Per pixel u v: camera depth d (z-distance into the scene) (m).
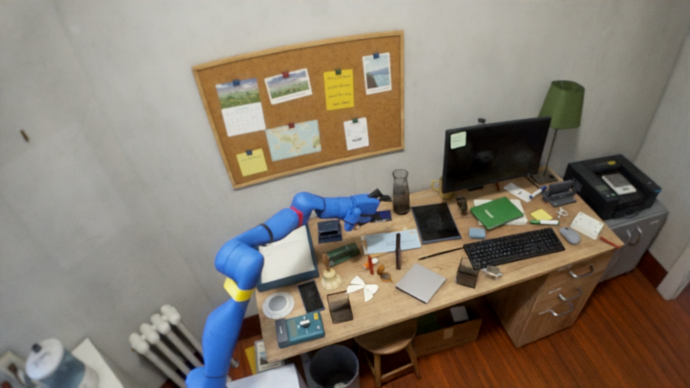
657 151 2.161
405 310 1.391
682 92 1.845
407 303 1.411
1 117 0.713
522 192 1.865
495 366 2.087
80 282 1.149
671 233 2.255
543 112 1.642
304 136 1.381
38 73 0.751
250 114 1.224
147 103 1.036
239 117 1.213
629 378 2.055
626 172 2.064
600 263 1.760
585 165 2.039
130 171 1.164
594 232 1.666
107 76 0.911
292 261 1.502
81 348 1.192
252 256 0.843
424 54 1.330
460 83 1.486
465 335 2.088
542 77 1.605
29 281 0.968
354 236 1.619
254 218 1.576
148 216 1.311
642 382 2.039
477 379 2.034
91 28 0.792
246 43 1.050
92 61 0.857
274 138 1.333
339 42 1.164
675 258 2.278
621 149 2.219
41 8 0.670
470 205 1.779
